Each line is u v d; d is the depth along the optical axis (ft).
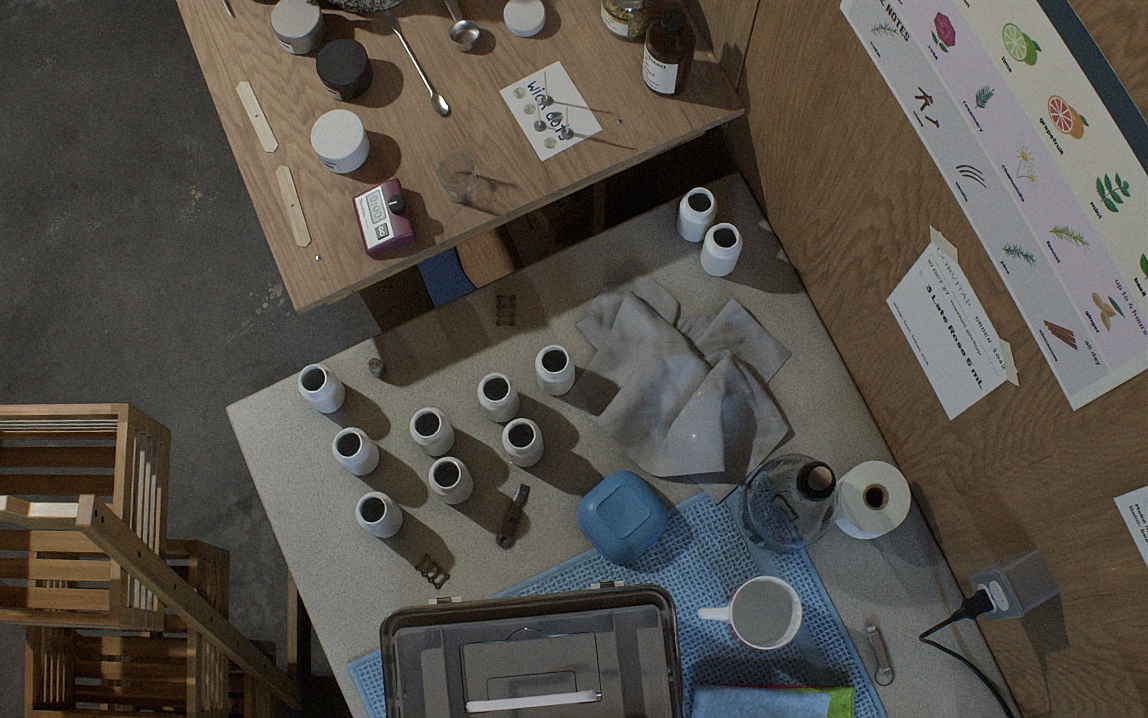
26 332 7.518
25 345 7.494
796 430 4.795
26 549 4.833
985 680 4.505
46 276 7.621
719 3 4.400
